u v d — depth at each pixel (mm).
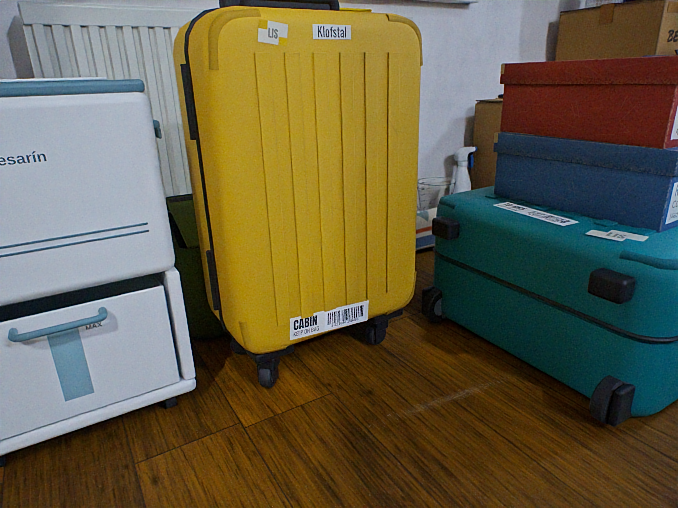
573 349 726
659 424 689
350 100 685
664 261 603
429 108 1651
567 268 706
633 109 676
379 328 893
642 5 1515
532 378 801
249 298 697
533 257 754
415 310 1042
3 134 522
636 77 658
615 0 1652
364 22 669
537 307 768
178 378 718
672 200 676
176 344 717
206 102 611
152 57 1069
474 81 1722
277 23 601
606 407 665
